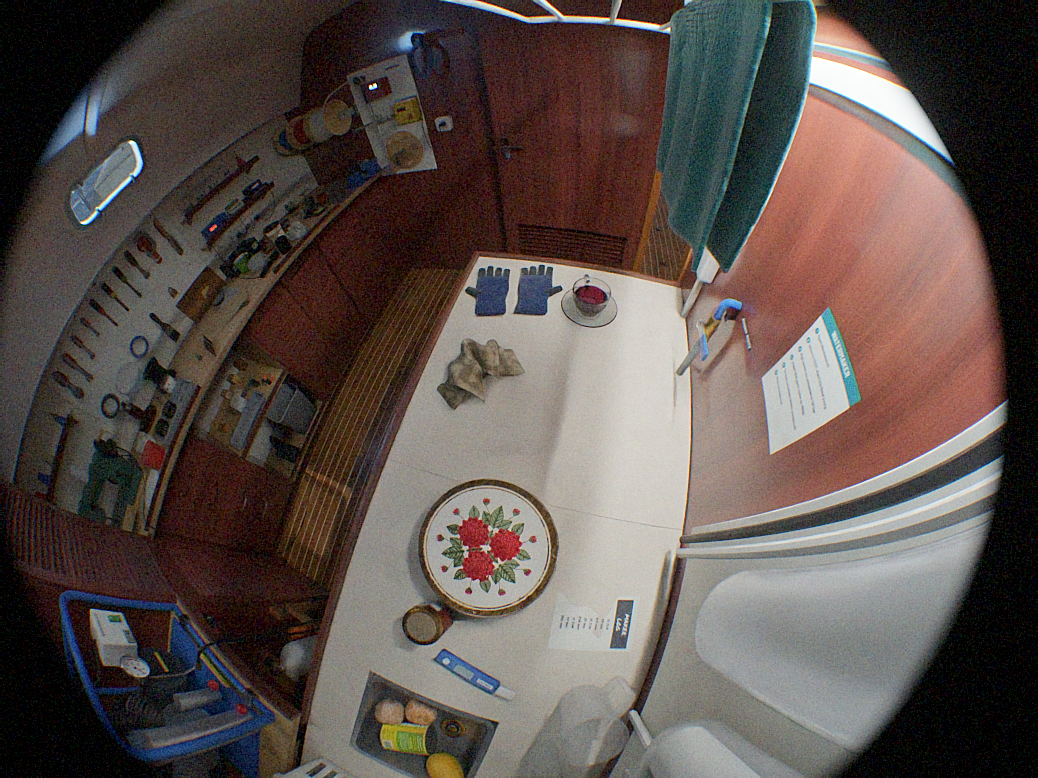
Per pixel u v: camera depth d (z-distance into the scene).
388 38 0.707
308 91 0.951
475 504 0.450
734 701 0.128
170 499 0.695
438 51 0.784
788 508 0.192
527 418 0.589
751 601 0.192
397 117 1.094
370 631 0.424
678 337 0.632
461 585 0.393
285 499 1.374
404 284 2.190
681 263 0.683
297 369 1.368
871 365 0.117
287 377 1.443
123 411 0.714
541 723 0.314
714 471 0.398
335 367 1.667
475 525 0.434
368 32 0.661
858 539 0.080
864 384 0.125
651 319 0.664
